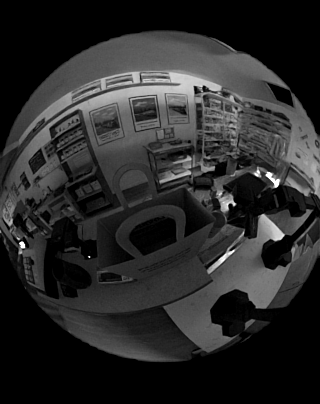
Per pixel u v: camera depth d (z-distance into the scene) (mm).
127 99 1255
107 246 231
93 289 260
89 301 202
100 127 1391
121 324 434
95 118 1235
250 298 179
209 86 1411
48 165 1171
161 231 398
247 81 563
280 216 1149
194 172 2639
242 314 91
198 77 1175
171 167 2602
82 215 1724
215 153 2401
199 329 138
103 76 664
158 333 367
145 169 219
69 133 1120
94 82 681
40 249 231
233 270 339
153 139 1987
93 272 330
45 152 979
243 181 646
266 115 1339
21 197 813
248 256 364
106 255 201
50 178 1333
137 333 345
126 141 1791
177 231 153
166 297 259
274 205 133
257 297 159
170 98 1495
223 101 1545
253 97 1232
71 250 265
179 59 520
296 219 870
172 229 424
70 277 191
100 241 207
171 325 466
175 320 205
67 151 1200
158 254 187
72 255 383
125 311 203
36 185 1129
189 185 715
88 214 1860
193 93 1514
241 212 272
